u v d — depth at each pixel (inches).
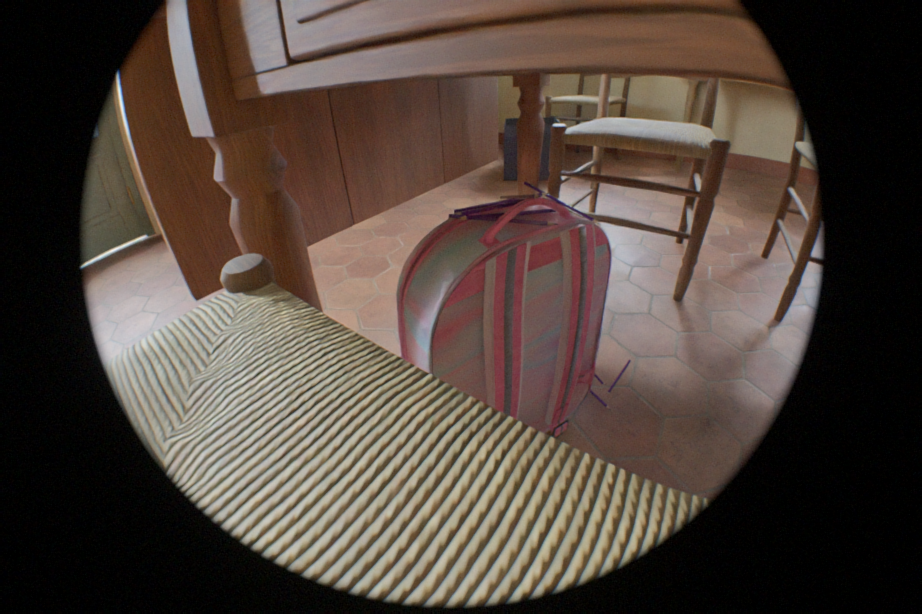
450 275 13.22
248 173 12.31
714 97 35.91
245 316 9.28
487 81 37.86
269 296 10.38
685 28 3.47
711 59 3.44
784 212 36.20
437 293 13.30
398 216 62.04
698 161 39.50
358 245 51.91
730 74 3.41
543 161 75.05
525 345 16.81
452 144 35.01
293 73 8.35
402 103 27.82
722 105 76.49
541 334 17.15
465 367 15.10
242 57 9.66
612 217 36.18
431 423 5.98
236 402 6.28
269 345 7.91
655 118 87.95
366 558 3.83
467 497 4.65
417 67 6.00
